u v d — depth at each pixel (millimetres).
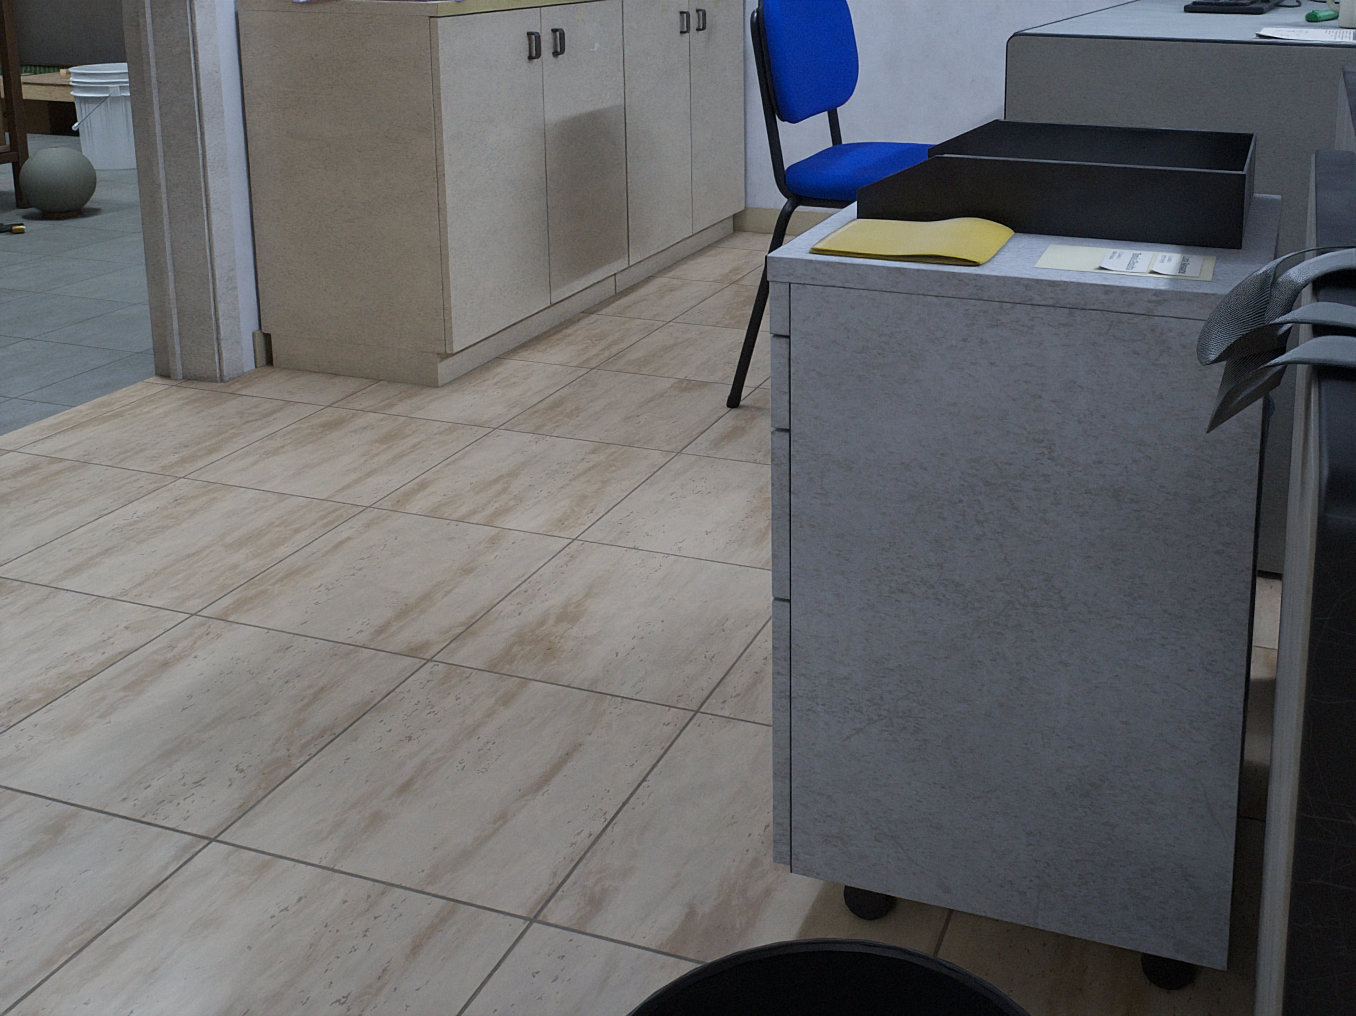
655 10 3422
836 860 1233
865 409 1147
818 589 1190
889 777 1201
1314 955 403
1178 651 1101
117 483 2238
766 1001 807
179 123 2641
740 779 1478
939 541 1148
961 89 3825
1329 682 387
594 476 2281
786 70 2508
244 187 2758
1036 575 1126
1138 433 1079
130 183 4764
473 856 1353
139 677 1667
